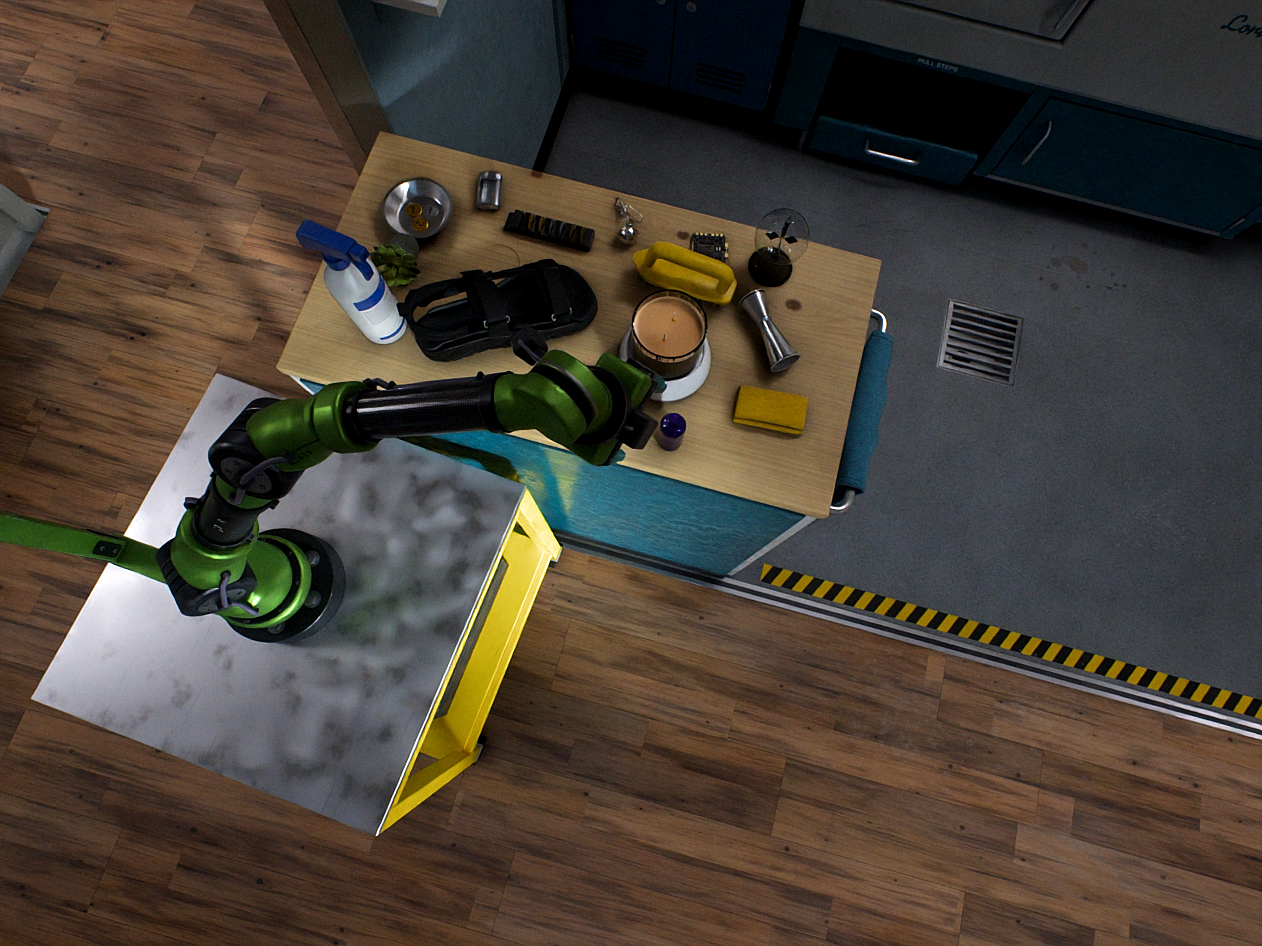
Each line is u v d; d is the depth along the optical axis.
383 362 1.003
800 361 1.026
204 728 0.994
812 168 2.171
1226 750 1.779
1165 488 1.949
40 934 1.588
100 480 1.851
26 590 1.774
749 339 1.032
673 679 1.775
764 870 1.673
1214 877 1.703
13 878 1.614
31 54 2.175
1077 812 1.729
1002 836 1.710
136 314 1.971
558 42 1.941
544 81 1.917
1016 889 1.681
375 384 0.588
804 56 1.843
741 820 1.698
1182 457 1.974
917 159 2.036
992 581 1.866
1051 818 1.724
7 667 1.727
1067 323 2.067
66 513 1.826
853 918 1.654
